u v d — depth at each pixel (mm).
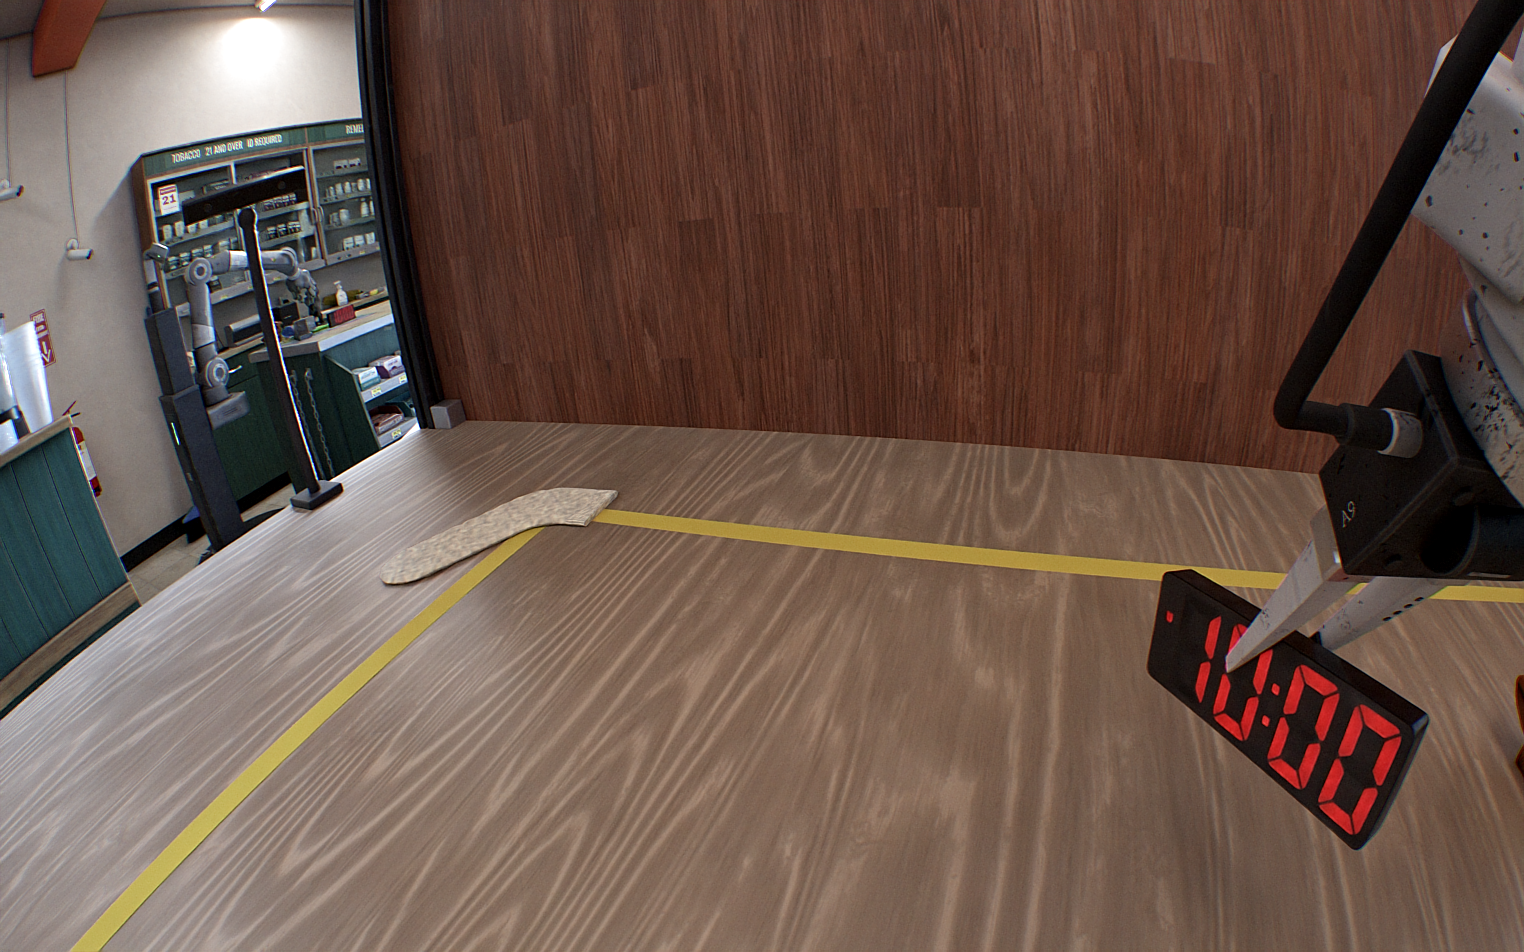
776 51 579
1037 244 583
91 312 2062
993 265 608
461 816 308
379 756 346
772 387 755
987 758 324
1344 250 450
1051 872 253
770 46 579
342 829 291
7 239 1432
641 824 306
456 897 260
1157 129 486
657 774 337
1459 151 57
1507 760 194
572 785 331
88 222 1913
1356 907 177
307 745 350
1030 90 516
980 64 521
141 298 2366
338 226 3472
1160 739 310
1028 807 290
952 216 601
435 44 689
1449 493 96
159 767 309
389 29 695
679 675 411
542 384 872
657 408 823
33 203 1534
